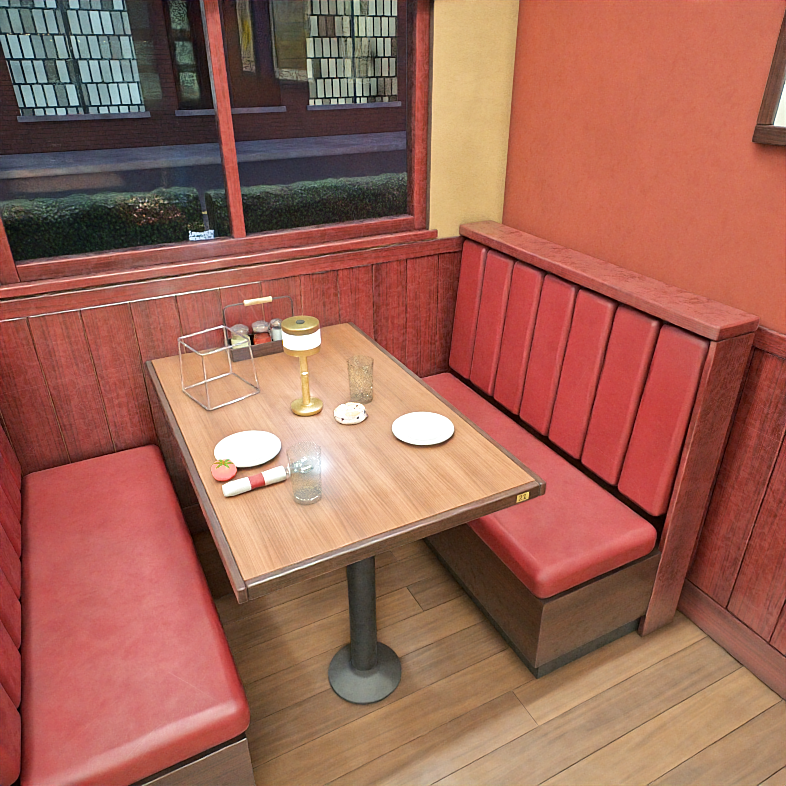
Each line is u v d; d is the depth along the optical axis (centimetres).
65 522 183.7
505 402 235.2
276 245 216.0
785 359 160.4
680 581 199.0
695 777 164.9
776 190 153.7
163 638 147.5
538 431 221.1
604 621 188.4
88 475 203.7
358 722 178.1
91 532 179.8
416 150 224.8
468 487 148.5
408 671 192.4
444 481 150.6
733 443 179.1
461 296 250.7
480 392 263.1
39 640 147.4
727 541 188.6
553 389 211.4
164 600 157.6
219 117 191.7
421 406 182.1
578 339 196.8
